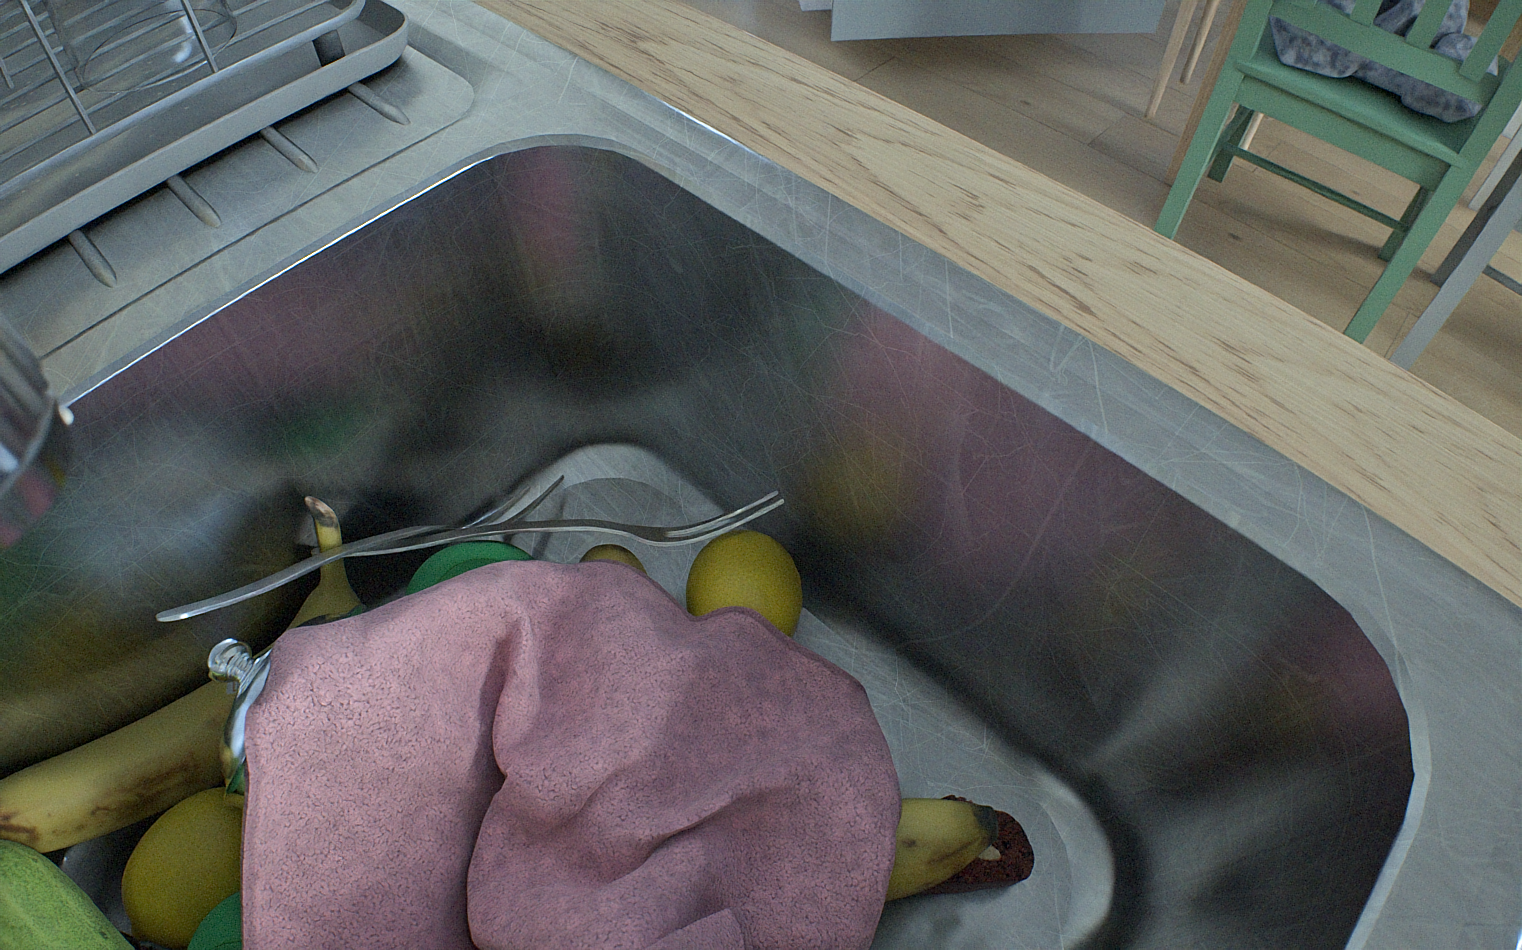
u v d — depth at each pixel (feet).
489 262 1.235
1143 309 0.975
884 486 1.154
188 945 1.021
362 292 1.107
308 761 0.887
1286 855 0.794
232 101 1.226
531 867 0.971
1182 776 1.022
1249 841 0.881
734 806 0.993
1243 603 0.843
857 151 1.147
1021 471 0.961
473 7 1.365
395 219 1.088
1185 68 6.781
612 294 1.337
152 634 1.116
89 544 0.986
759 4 7.523
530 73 1.249
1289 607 0.805
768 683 1.154
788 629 1.241
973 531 1.077
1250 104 4.383
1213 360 0.930
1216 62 5.263
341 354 1.130
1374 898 0.606
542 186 1.203
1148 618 0.948
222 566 1.152
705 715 1.084
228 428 1.058
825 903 0.973
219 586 1.164
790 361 1.146
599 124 1.170
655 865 0.925
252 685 0.993
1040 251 1.031
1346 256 5.625
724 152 1.122
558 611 1.164
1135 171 6.119
